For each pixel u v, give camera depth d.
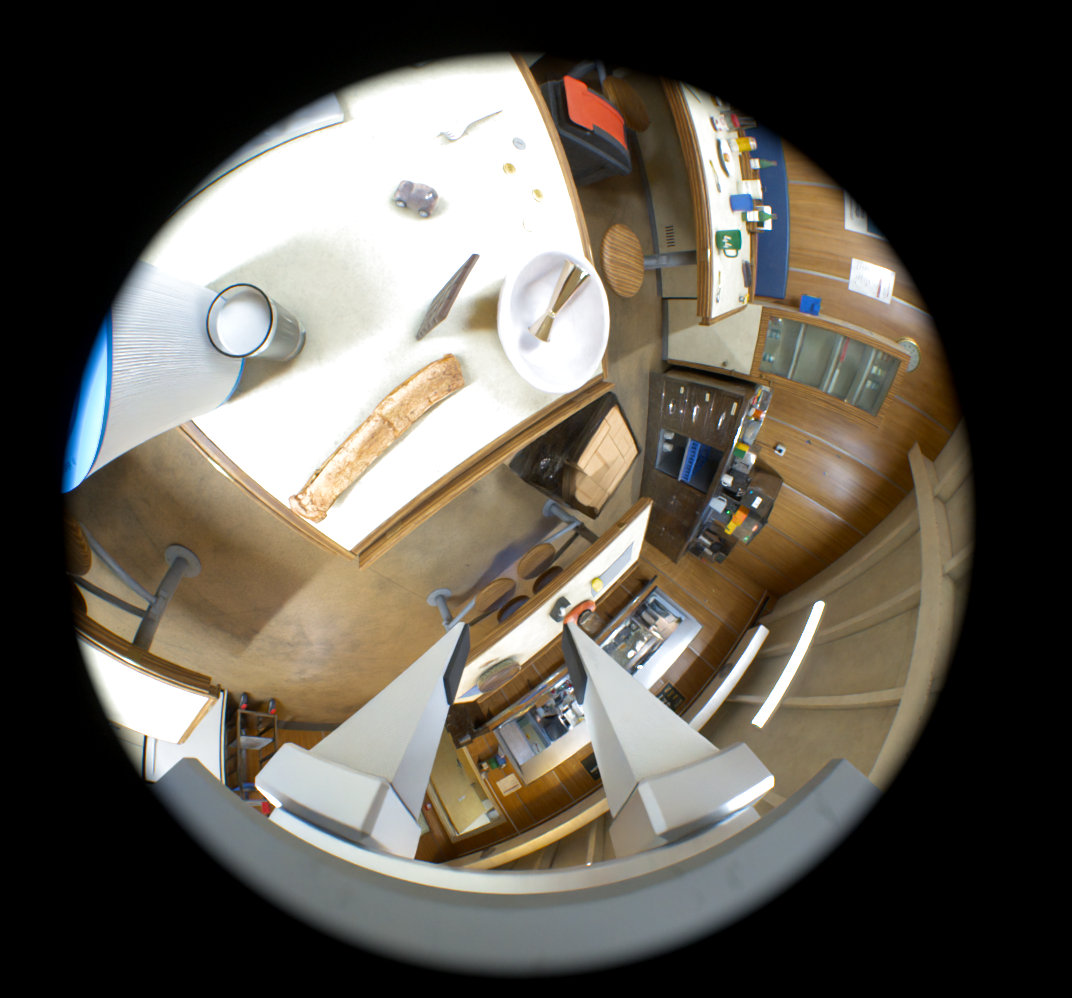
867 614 0.479
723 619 2.303
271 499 0.246
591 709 0.054
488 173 0.144
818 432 0.990
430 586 1.579
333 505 0.313
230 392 0.138
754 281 0.597
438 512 1.290
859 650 0.472
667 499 2.429
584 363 0.363
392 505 0.377
